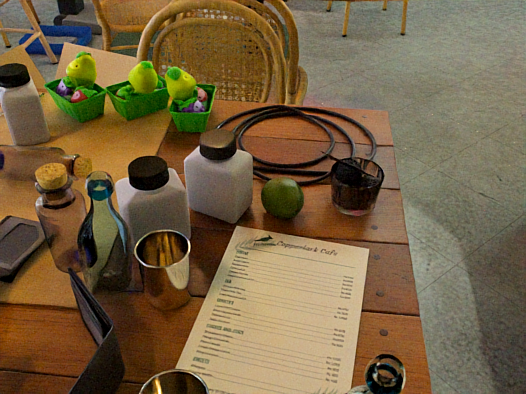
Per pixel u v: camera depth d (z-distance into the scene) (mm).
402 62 3036
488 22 3543
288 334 661
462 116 2580
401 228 823
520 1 3877
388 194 887
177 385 546
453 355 1530
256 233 801
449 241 1897
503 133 2468
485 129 2492
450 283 1743
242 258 760
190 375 530
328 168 941
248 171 795
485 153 2336
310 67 2961
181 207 737
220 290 713
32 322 672
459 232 1935
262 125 1048
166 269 644
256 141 1004
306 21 3489
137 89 1006
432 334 1585
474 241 1900
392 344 658
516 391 1445
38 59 2967
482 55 3134
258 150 980
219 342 650
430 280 1751
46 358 632
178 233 685
